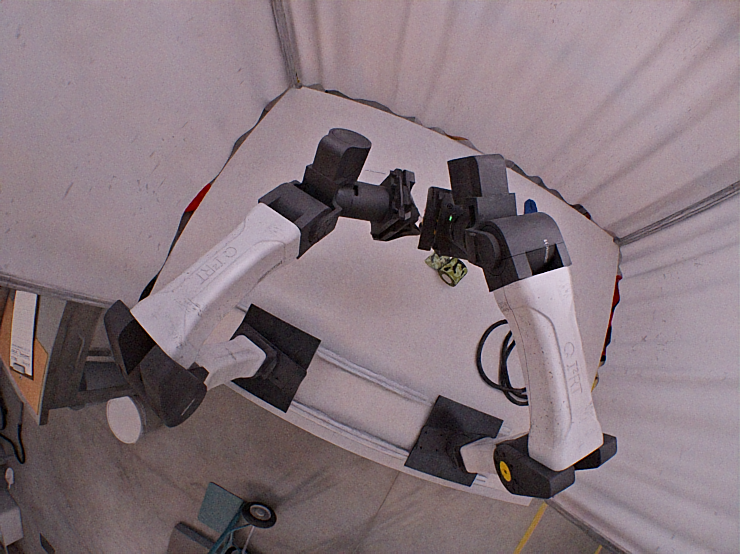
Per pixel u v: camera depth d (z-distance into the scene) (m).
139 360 0.213
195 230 0.692
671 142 0.371
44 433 1.132
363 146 0.306
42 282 0.307
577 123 0.509
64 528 0.933
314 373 0.632
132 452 1.213
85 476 1.114
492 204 0.259
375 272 0.687
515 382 0.643
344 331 0.655
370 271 0.687
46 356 0.491
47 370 0.486
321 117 0.783
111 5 0.188
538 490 0.183
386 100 0.777
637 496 0.324
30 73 0.141
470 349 0.657
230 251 0.245
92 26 0.189
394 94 0.725
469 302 0.681
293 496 1.242
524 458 0.218
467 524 1.228
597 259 0.728
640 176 0.513
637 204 0.576
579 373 0.191
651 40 0.222
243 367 0.409
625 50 0.281
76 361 0.627
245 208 0.710
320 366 0.636
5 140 0.152
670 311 0.464
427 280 0.688
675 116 0.305
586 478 0.495
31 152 0.207
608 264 0.727
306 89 0.811
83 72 0.233
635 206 0.586
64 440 1.153
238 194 0.718
